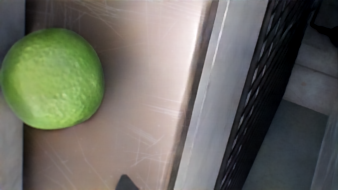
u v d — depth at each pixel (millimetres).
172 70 248
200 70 256
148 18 240
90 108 236
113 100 267
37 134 295
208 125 367
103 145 283
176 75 248
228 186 467
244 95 373
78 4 249
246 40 400
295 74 1168
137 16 242
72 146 290
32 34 233
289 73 872
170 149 269
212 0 230
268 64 479
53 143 294
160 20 239
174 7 233
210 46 279
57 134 290
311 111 1183
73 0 249
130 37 248
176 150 271
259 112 514
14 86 224
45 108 227
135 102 263
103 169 290
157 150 272
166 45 243
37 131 294
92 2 246
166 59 246
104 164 288
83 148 288
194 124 313
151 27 242
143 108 263
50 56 225
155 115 263
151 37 244
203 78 291
